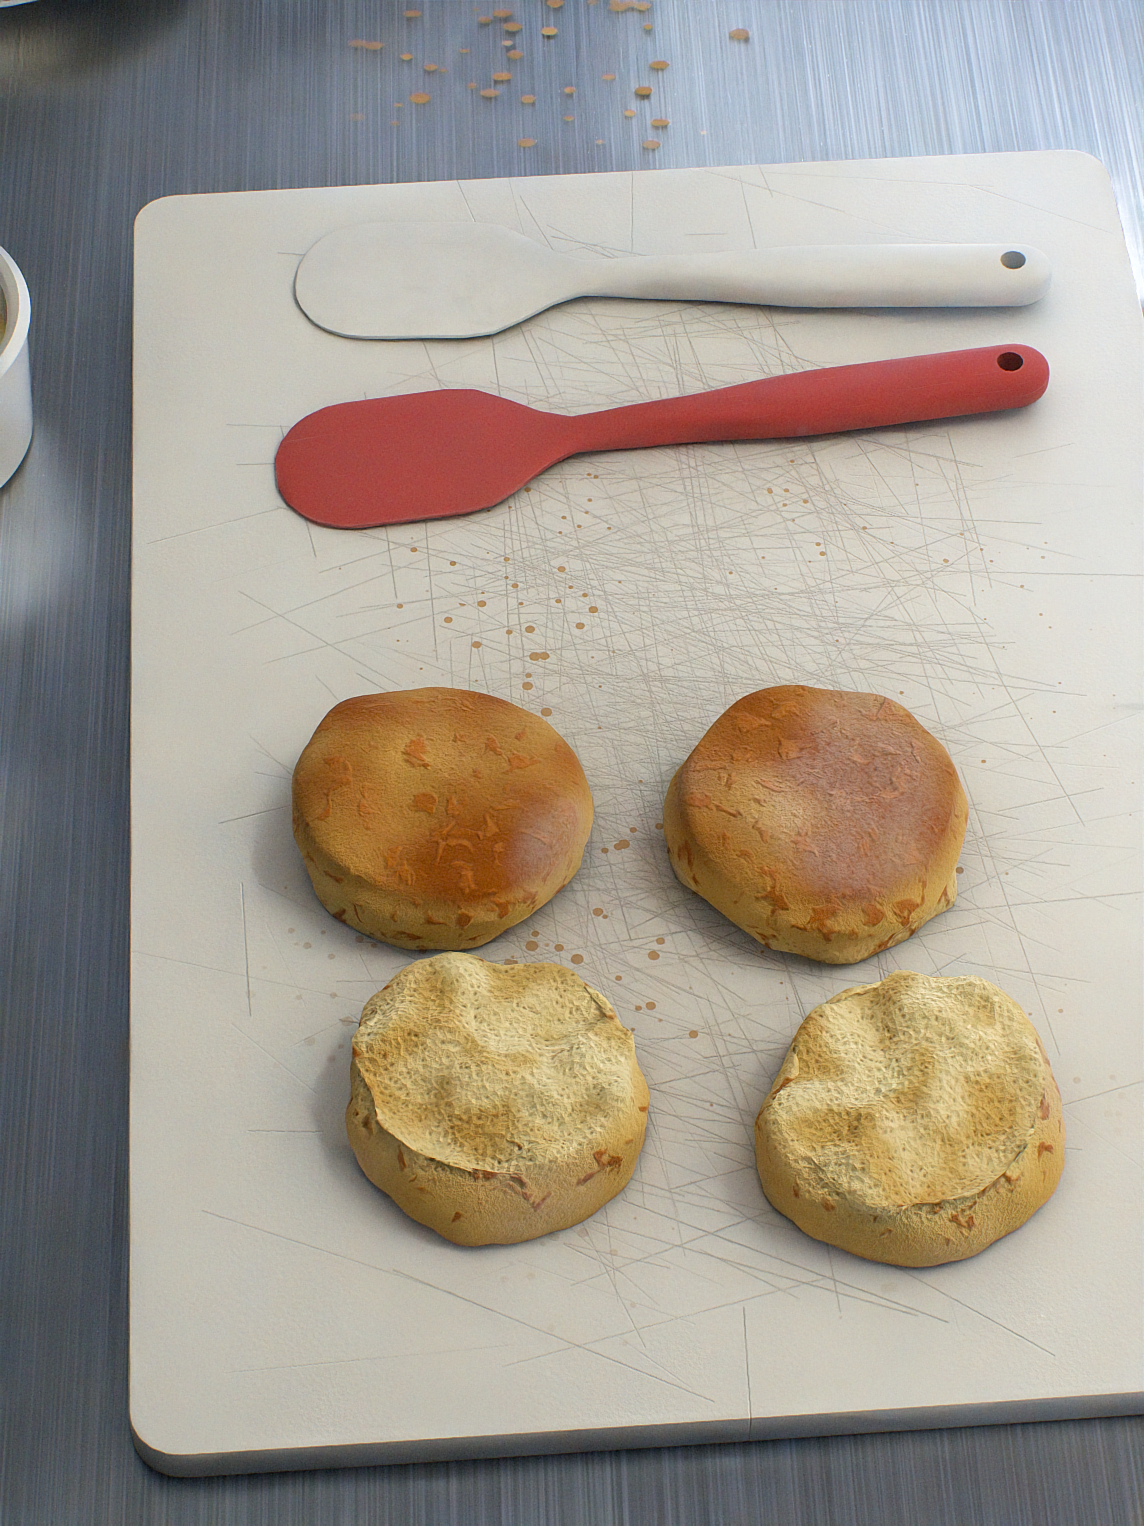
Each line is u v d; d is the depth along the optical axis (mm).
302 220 1031
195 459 974
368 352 999
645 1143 841
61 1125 859
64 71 1089
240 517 961
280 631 937
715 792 872
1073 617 939
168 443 978
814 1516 796
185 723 919
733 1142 841
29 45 1096
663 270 1002
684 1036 860
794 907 858
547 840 864
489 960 873
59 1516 797
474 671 929
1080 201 1034
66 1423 811
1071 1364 805
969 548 953
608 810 901
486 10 1104
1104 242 1024
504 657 931
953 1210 809
